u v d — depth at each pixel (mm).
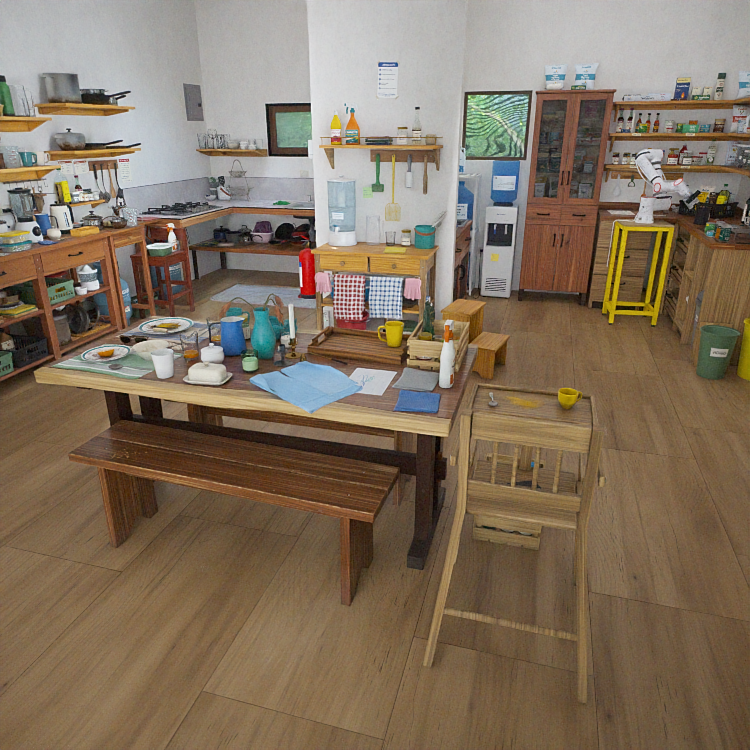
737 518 2724
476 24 5742
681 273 5097
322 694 1882
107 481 2436
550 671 1959
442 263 4417
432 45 3904
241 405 2184
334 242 4352
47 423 3625
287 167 6780
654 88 5533
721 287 4296
